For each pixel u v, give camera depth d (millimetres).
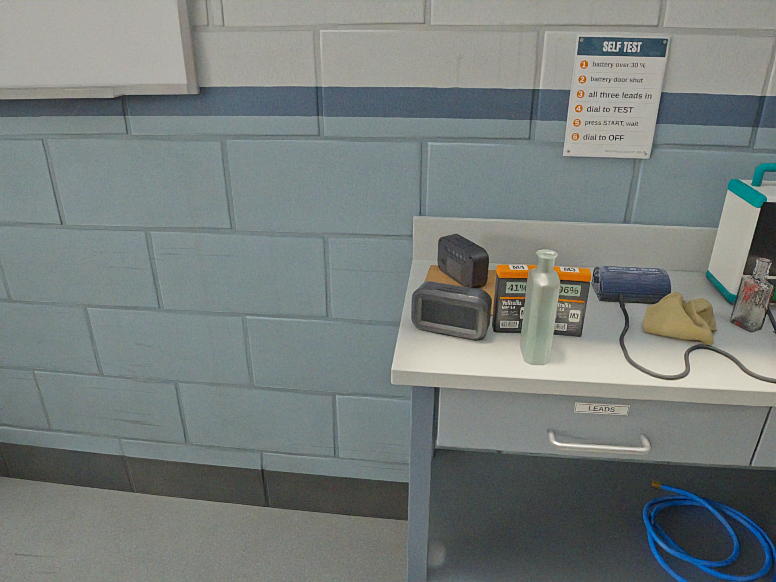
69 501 1770
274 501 1740
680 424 906
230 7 1155
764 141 1136
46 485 1831
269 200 1325
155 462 1733
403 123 1213
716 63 1088
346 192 1294
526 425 942
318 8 1137
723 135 1142
